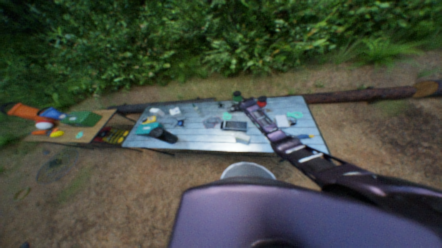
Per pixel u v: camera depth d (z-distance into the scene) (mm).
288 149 331
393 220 71
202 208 95
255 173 1052
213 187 103
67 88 2955
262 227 81
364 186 145
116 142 1555
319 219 78
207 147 798
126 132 1634
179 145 857
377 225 71
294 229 78
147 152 1738
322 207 81
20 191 1800
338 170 198
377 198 109
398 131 1211
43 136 1363
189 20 1596
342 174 184
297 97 889
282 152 338
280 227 79
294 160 278
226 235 83
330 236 73
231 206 92
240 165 1122
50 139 1295
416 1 1331
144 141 954
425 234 66
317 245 72
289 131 742
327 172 204
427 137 1130
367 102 1459
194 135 883
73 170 1837
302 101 857
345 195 130
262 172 1046
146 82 2444
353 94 1398
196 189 106
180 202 102
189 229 89
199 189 105
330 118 1450
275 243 75
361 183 148
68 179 1752
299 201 85
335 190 144
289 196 88
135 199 1368
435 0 1318
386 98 1369
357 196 116
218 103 1036
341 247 69
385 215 73
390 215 73
